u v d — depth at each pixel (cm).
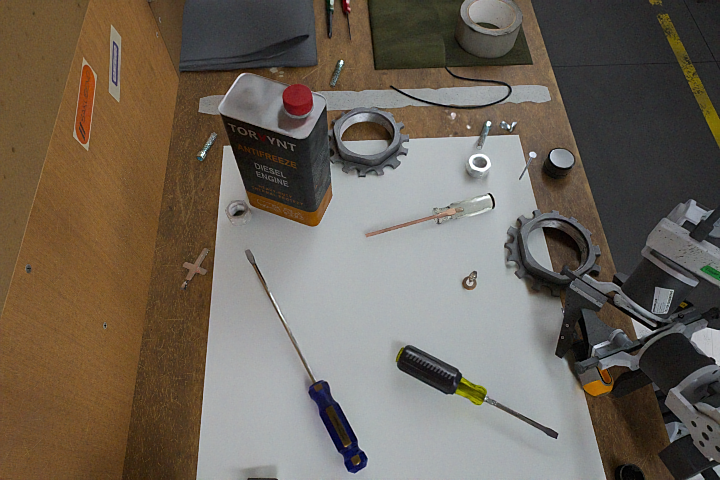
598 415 60.2
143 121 67.6
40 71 44.3
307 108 54.9
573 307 59.5
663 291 53.8
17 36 41.3
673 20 204.7
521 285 67.5
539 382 61.7
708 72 191.6
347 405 60.1
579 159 77.5
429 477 56.7
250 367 62.0
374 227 71.3
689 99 185.2
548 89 84.1
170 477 56.5
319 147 59.7
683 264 48.3
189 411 59.8
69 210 48.0
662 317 54.9
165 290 66.7
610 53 195.5
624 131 177.9
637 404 60.9
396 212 72.4
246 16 86.7
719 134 177.8
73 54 50.1
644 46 197.6
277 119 55.5
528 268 67.2
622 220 161.2
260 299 66.1
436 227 71.4
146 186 67.6
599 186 167.0
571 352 63.5
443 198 73.7
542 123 80.7
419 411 59.9
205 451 57.6
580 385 61.6
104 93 56.5
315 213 68.4
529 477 56.8
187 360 62.5
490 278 67.9
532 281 67.6
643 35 200.4
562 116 81.4
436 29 88.5
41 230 43.4
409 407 60.1
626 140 176.0
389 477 56.6
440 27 90.4
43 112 44.5
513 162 76.8
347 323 64.8
